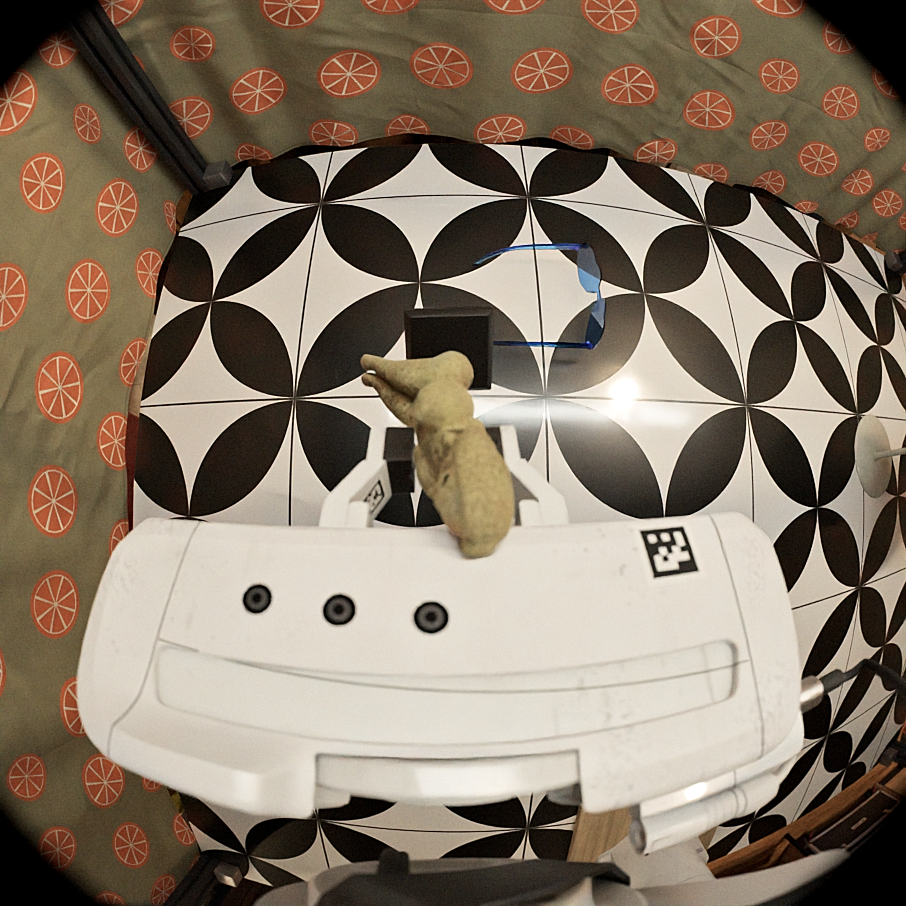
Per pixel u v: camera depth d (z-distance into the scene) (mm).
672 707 73
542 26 321
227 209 544
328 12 291
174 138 412
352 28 328
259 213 540
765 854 1017
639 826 66
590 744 67
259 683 78
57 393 355
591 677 80
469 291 515
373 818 429
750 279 516
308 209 538
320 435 496
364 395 500
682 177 542
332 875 57
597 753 66
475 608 90
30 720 214
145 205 446
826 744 410
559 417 493
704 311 509
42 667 274
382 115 505
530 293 514
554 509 117
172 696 72
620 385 497
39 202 245
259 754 61
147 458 496
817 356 500
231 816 425
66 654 324
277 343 511
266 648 82
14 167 185
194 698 73
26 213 229
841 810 1000
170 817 395
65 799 210
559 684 79
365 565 97
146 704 67
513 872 57
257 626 85
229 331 516
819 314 510
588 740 68
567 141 542
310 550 99
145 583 89
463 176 540
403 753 68
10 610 249
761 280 516
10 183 188
